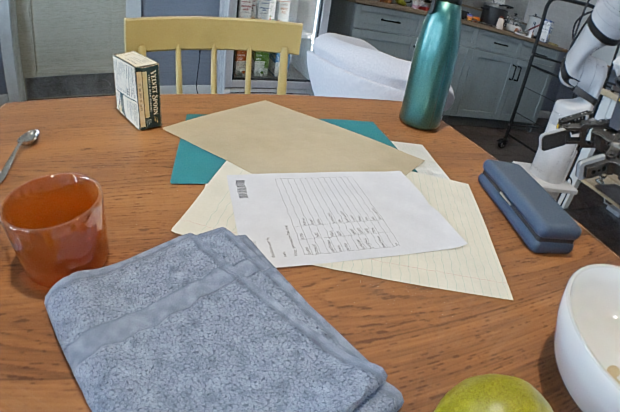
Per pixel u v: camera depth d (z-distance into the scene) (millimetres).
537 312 283
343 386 191
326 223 350
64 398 172
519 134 3340
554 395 214
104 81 2654
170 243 276
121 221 313
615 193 1871
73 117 493
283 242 320
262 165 431
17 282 232
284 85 878
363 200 393
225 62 2169
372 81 1619
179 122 516
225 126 518
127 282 235
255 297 244
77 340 186
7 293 221
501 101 3135
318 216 358
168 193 361
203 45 806
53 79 2498
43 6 2195
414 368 229
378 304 275
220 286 247
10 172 350
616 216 2170
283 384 192
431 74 566
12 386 167
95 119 495
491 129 3294
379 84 1616
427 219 381
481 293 296
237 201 362
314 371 202
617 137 360
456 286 300
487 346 249
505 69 2966
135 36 717
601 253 374
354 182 424
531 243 354
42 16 2230
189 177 389
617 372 218
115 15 2420
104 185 356
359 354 220
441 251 339
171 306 225
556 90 4023
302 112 612
